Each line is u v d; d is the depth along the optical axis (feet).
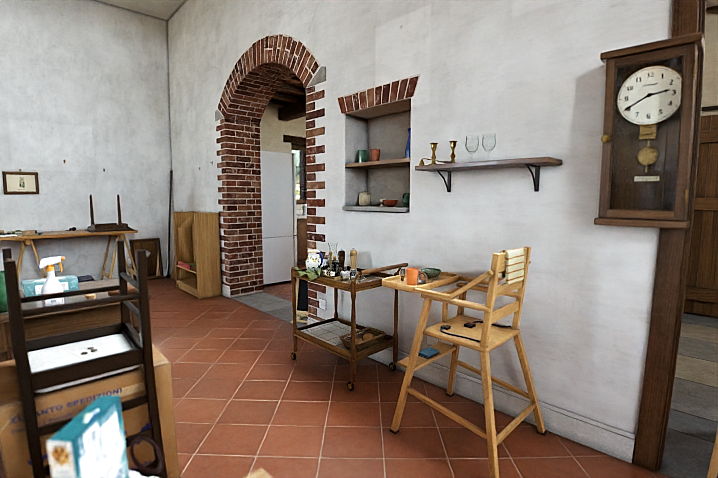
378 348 8.070
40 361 4.399
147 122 17.900
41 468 3.768
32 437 3.736
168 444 4.921
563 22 5.660
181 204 18.245
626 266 5.339
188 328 11.359
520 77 6.220
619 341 5.468
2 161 14.255
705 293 12.279
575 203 5.775
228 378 8.189
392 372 8.542
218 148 14.759
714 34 11.642
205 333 10.955
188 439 6.034
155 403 4.603
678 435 6.009
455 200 7.318
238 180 14.774
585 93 5.539
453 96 7.162
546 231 6.128
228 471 5.321
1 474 5.017
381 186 9.828
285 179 17.133
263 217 16.507
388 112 9.227
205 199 16.053
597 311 5.660
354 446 5.927
